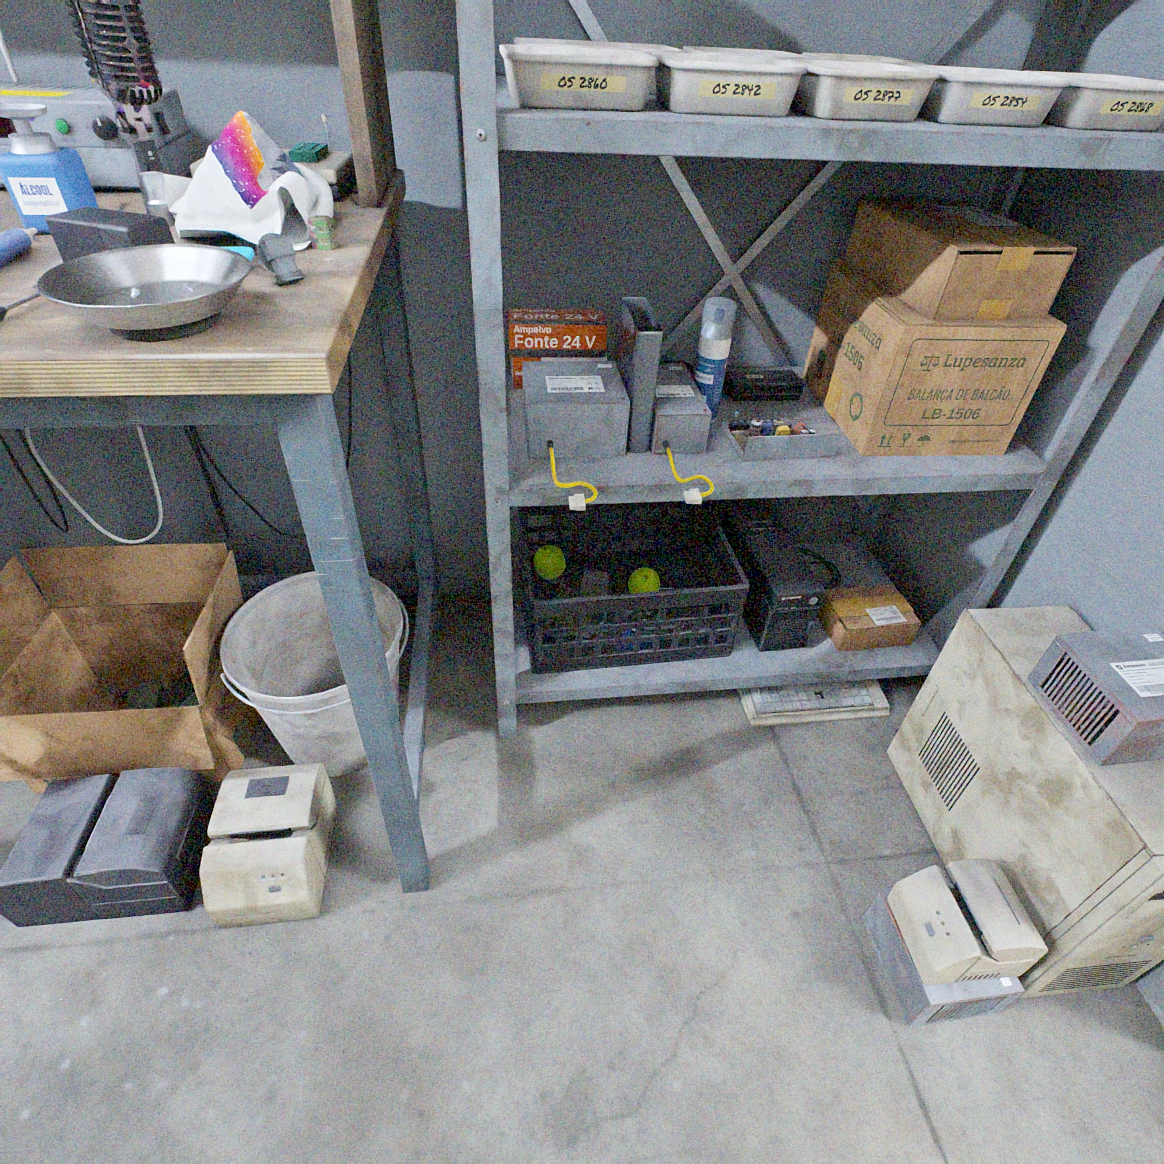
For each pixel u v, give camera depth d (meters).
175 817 0.980
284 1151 0.803
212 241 0.660
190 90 0.921
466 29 0.601
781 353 1.262
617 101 0.695
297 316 0.523
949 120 0.749
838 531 1.582
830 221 1.137
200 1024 0.896
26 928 0.974
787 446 0.998
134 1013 0.902
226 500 1.327
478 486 1.380
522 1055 0.887
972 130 0.721
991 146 0.722
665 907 1.040
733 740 1.282
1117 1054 0.920
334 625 0.672
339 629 0.676
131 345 0.469
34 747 1.035
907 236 0.952
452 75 0.947
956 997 0.885
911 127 0.717
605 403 0.938
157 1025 0.893
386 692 0.756
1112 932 0.820
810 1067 0.892
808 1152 0.825
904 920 0.924
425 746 1.239
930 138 0.709
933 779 1.126
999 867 0.926
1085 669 0.836
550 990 0.946
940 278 0.891
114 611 1.207
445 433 1.295
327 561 0.621
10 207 0.719
